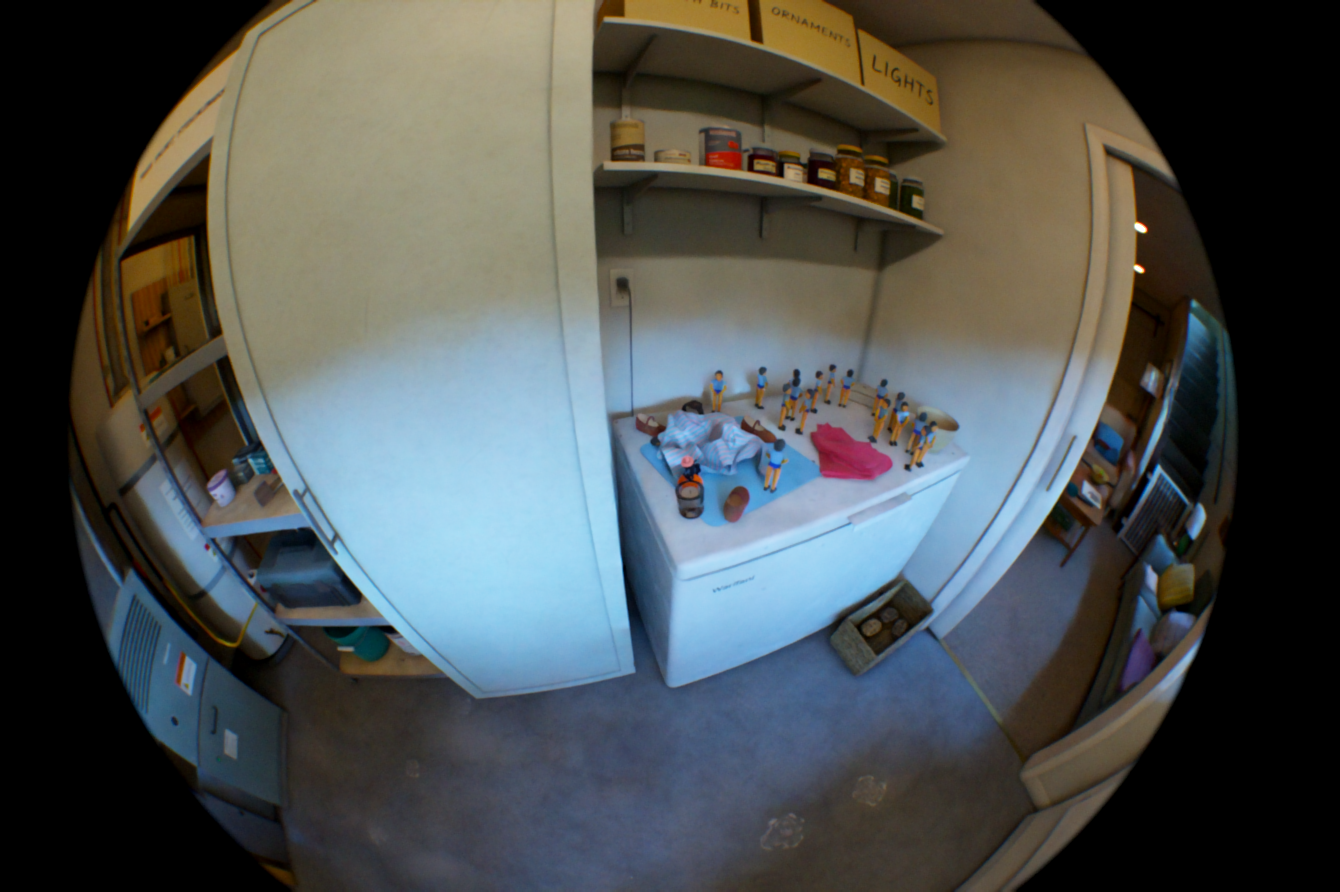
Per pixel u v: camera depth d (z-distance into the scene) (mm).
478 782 745
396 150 262
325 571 703
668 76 655
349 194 267
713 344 1194
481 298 408
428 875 323
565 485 604
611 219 884
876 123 732
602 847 594
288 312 304
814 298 1208
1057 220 416
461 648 790
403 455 479
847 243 1115
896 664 1092
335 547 507
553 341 470
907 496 816
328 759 587
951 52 367
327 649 1036
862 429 1069
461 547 608
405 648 1027
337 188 254
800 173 711
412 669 1011
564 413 533
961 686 902
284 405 360
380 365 401
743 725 992
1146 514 801
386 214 304
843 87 549
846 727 914
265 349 308
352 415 417
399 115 235
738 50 471
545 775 818
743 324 1185
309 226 261
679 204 908
